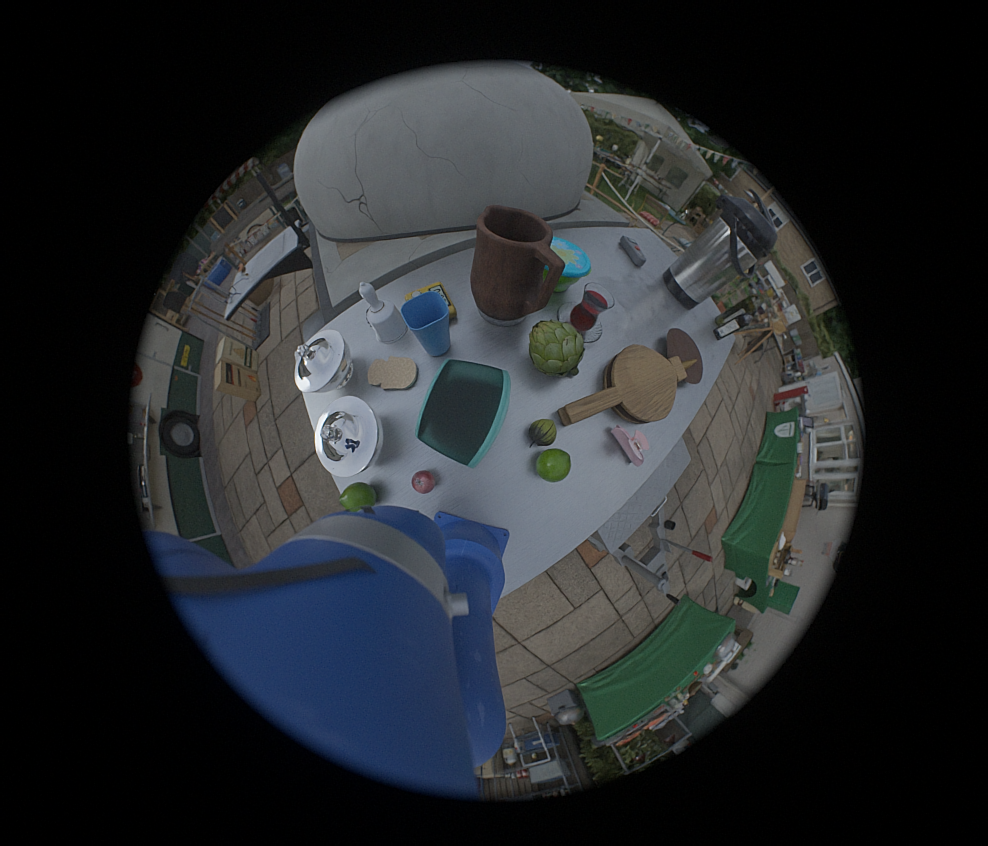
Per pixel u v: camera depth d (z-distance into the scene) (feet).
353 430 0.723
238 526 3.118
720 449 4.999
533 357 0.934
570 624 3.839
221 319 3.828
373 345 1.033
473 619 0.374
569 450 1.050
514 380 1.073
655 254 1.485
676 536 4.402
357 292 1.103
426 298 0.784
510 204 1.060
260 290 3.693
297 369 0.759
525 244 0.560
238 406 3.667
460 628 0.325
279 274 1.650
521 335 1.114
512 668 3.491
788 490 2.675
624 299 1.257
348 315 1.046
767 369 6.918
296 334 4.204
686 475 4.680
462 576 0.553
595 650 3.714
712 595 4.212
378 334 0.972
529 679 3.432
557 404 1.076
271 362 4.006
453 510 0.961
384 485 0.944
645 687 2.010
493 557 0.715
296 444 3.849
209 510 2.661
